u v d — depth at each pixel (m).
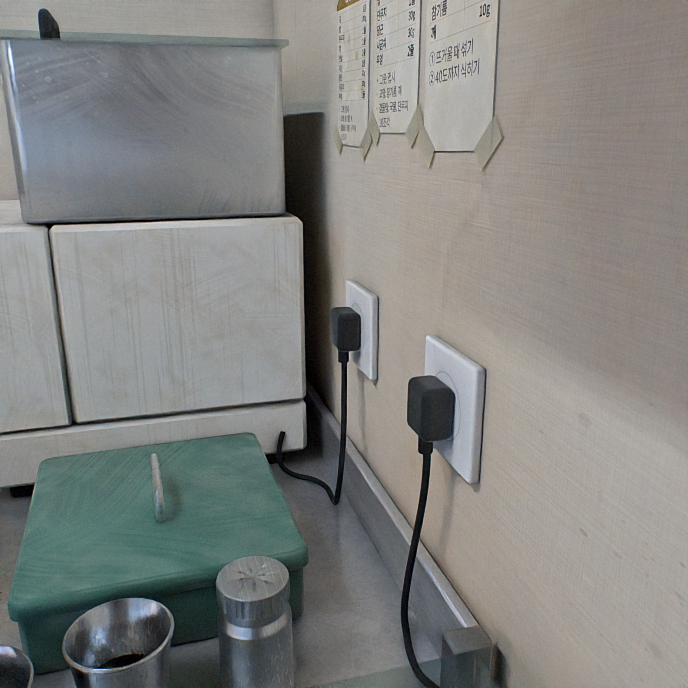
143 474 0.665
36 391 0.714
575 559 0.363
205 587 0.529
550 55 0.347
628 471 0.316
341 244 0.747
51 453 0.737
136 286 0.711
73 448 0.742
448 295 0.490
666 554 0.296
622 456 0.319
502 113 0.397
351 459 0.722
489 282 0.429
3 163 0.946
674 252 0.277
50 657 0.505
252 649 0.455
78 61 0.646
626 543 0.321
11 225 0.681
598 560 0.344
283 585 0.459
